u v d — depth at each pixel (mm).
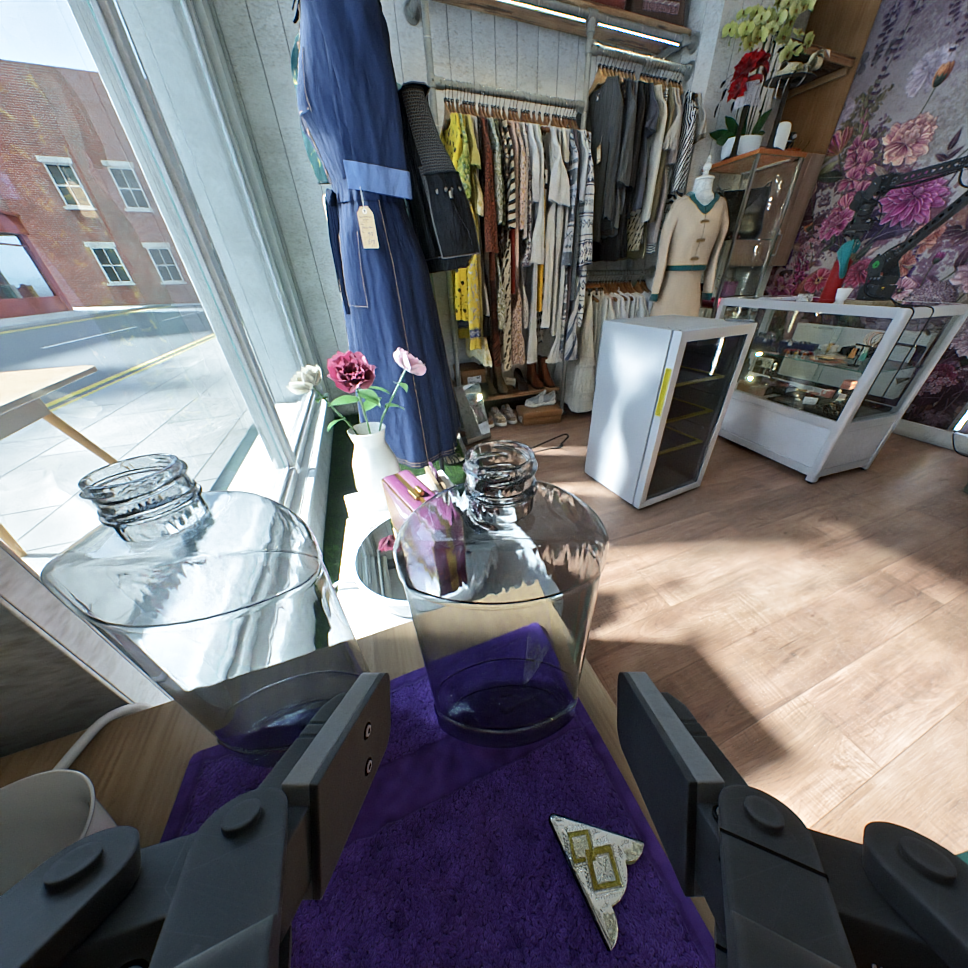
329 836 64
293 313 2043
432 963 141
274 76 1703
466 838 172
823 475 1940
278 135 1803
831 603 1251
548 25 1911
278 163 1852
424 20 1591
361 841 172
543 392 2801
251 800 54
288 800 60
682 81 2151
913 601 1253
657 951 142
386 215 971
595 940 145
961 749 866
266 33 1631
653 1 1915
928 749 867
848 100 2390
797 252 2840
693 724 80
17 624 190
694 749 67
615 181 2027
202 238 952
